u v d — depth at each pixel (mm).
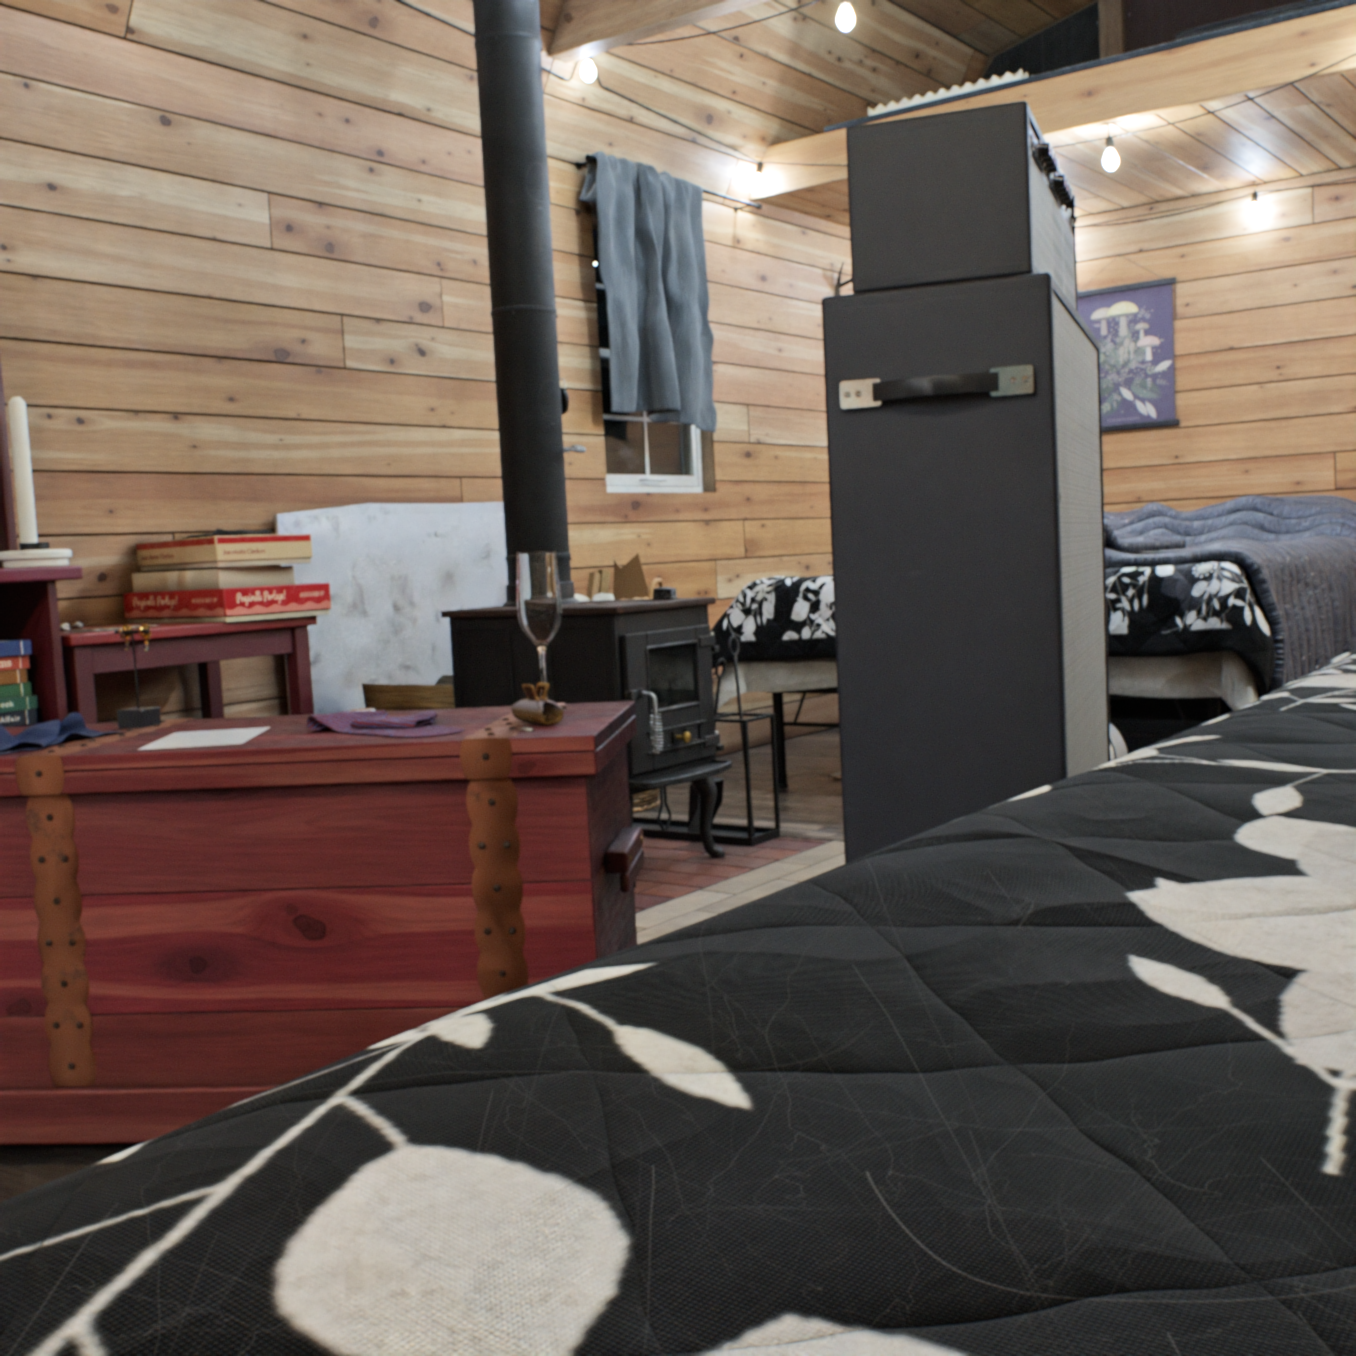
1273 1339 255
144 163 3394
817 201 5457
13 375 3147
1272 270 5533
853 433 2009
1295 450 5547
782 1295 277
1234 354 5642
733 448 5330
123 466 3358
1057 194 2265
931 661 2003
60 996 1838
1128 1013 429
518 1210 304
